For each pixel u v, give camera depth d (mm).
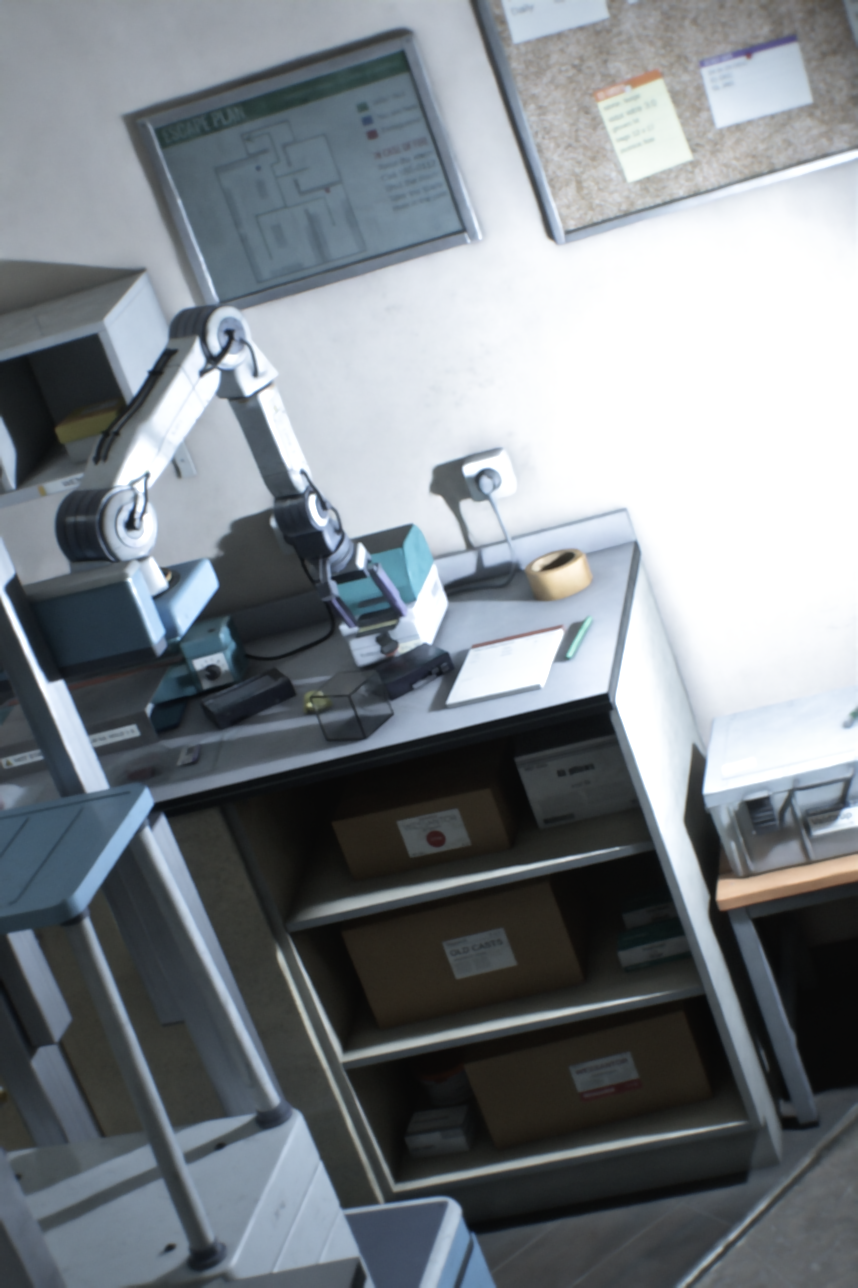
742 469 4159
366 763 3788
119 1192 3425
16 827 3274
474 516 4257
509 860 3922
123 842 3162
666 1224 4035
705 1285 2581
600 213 4001
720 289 4038
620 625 3902
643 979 3994
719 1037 4259
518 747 3966
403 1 3916
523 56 3915
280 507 3696
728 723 4154
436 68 3953
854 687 4121
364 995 4246
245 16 3959
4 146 4100
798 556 4209
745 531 4203
